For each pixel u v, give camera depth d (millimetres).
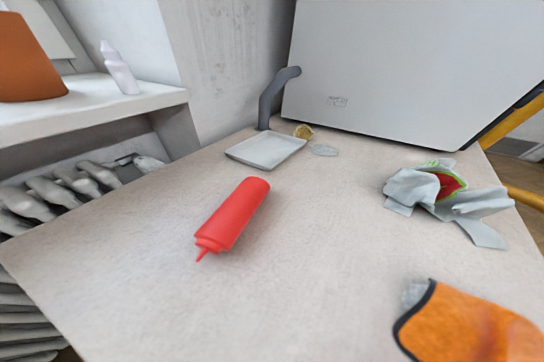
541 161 1936
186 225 301
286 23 565
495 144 2023
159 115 518
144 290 224
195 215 319
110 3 330
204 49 392
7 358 482
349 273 250
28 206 330
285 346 188
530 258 279
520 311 222
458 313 198
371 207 351
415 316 205
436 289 218
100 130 475
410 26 379
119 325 196
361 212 340
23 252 255
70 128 269
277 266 254
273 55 593
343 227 311
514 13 314
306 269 252
